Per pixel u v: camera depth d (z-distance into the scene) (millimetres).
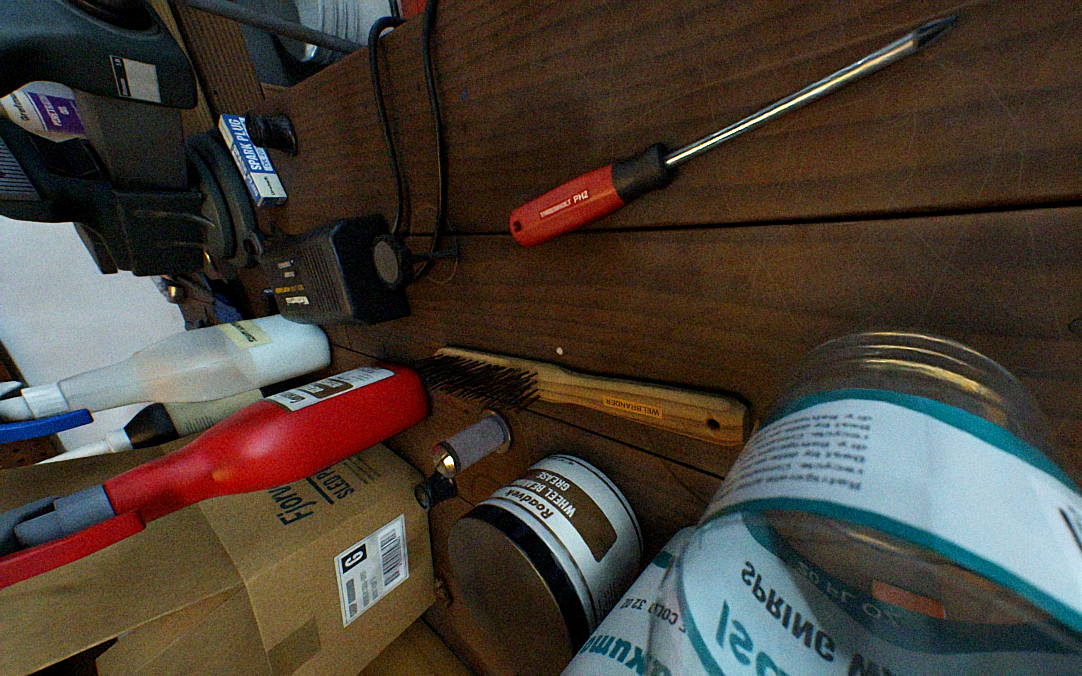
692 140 191
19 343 968
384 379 394
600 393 252
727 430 206
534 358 304
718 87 180
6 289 947
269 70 1213
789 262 180
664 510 266
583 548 242
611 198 201
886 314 165
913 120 147
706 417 211
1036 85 132
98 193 499
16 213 452
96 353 1044
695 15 178
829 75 151
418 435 467
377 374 401
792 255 179
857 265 166
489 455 383
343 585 436
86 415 404
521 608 243
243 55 736
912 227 154
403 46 297
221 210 565
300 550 389
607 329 253
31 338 977
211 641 348
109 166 486
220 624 350
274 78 1223
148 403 1120
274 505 437
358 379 391
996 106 137
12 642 299
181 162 515
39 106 882
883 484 76
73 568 352
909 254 157
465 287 333
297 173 463
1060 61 129
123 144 472
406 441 492
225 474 313
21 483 434
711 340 212
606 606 245
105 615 320
